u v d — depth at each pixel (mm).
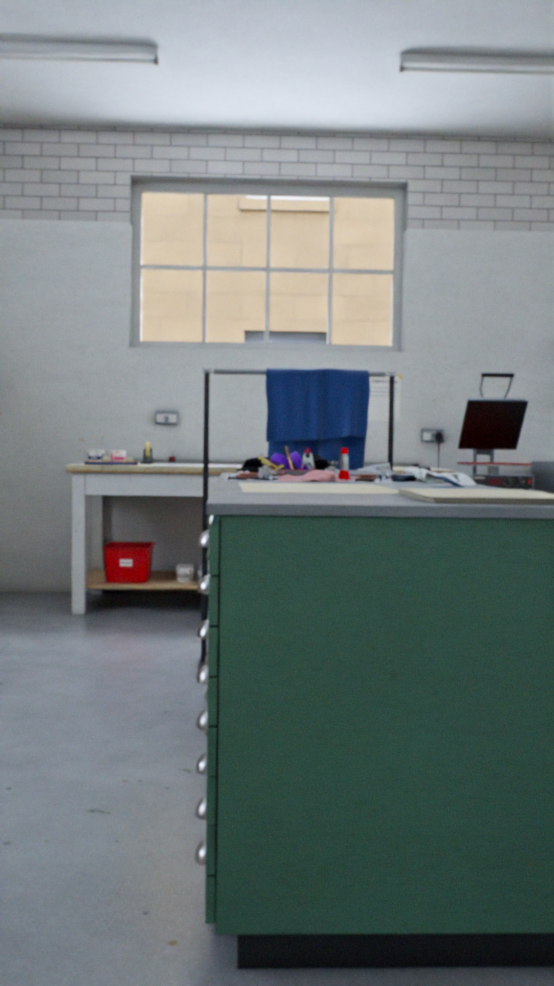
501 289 6524
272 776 1813
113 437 6475
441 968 1852
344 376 4269
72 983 1783
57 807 2646
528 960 1860
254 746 1808
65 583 6512
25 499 6473
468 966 1856
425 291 6505
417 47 5045
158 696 3833
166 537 6522
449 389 6544
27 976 1804
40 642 4844
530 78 5442
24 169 6364
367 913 1833
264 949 1839
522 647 1818
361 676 1809
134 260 6579
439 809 1828
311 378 4268
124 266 6421
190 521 6523
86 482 5614
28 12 4701
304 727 1810
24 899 2109
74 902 2098
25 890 2151
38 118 6229
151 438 6485
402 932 1837
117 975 1812
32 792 2757
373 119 6157
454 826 1831
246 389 6492
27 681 4044
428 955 1852
